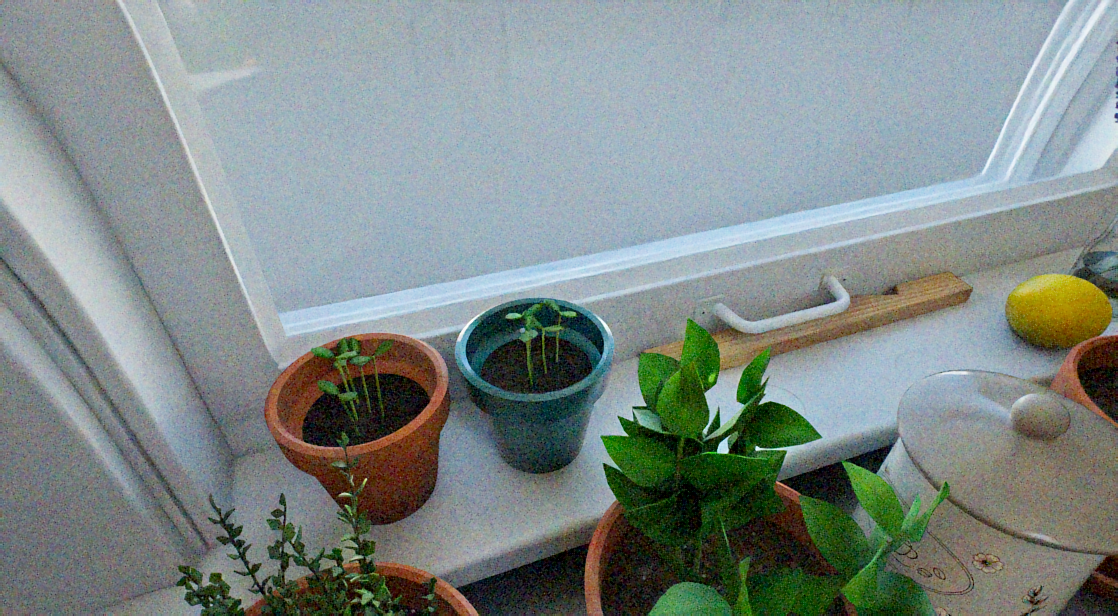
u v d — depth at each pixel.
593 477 0.397
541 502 0.382
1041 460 0.280
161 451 0.308
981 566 0.292
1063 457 0.281
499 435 0.377
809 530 0.248
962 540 0.291
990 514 0.269
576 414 0.350
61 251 0.249
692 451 0.268
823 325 0.493
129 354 0.286
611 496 0.386
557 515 0.375
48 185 0.253
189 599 0.204
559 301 0.399
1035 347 0.498
